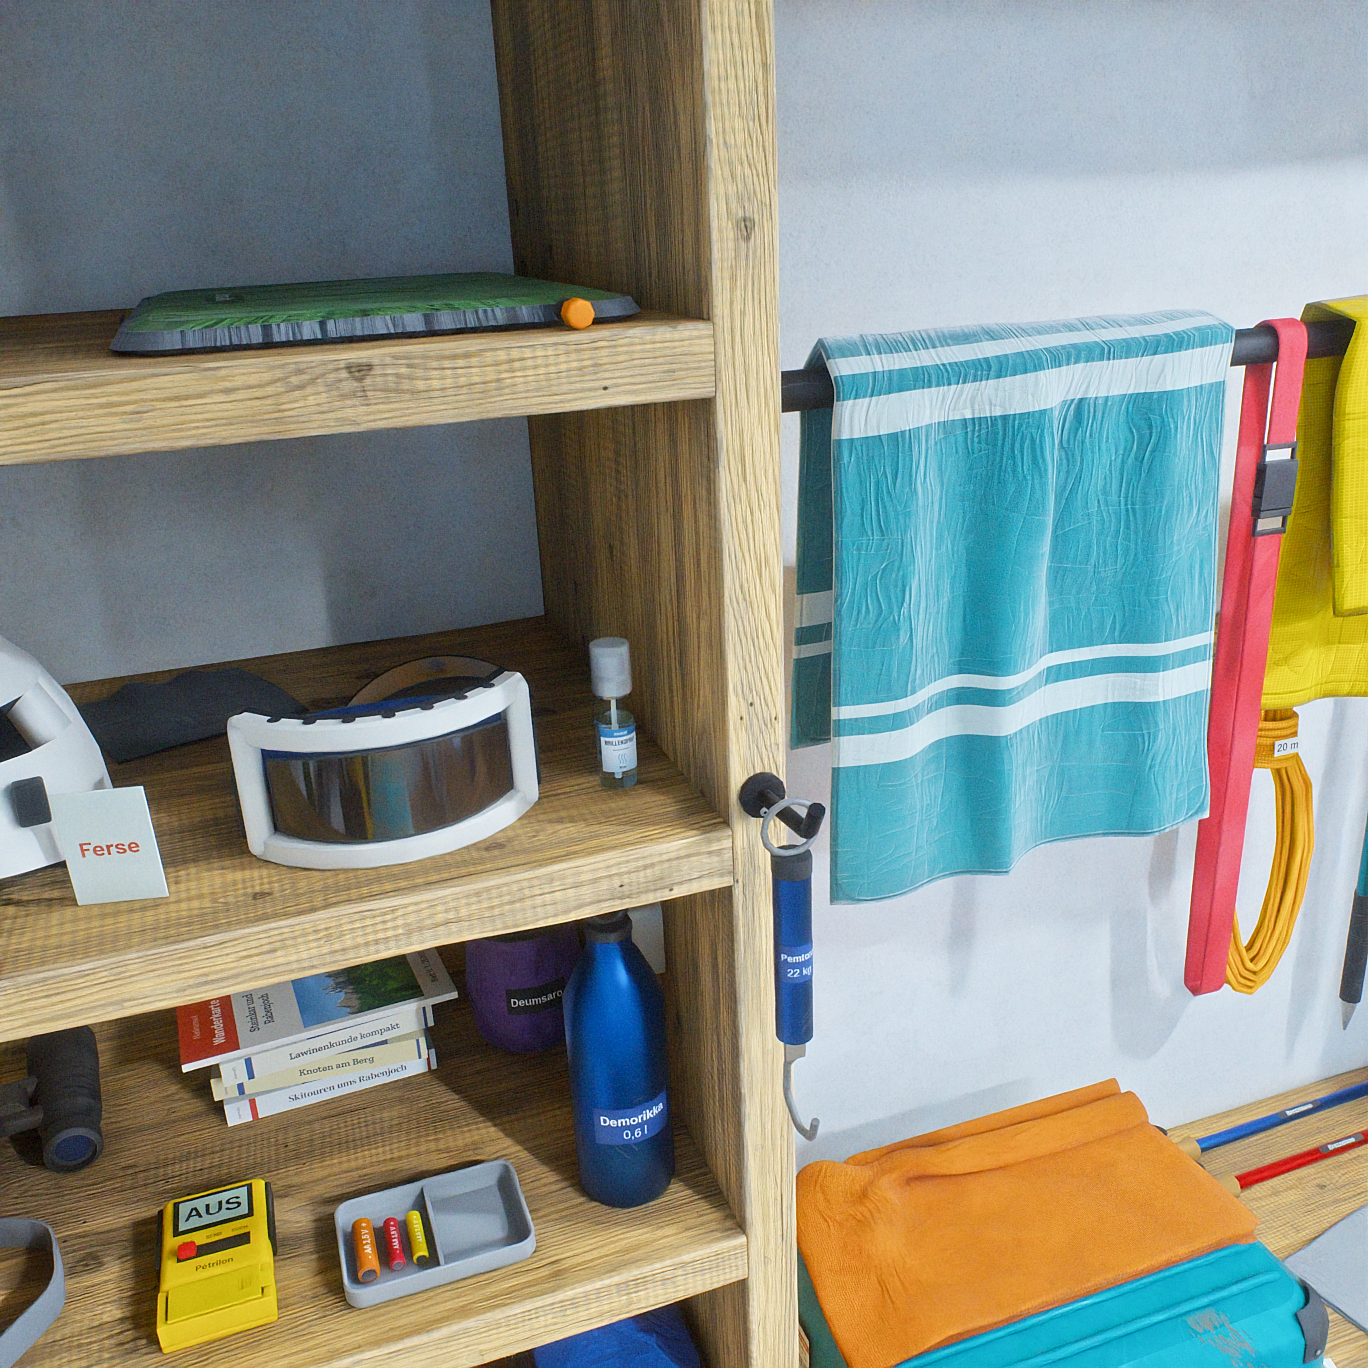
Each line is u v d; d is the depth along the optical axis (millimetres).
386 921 728
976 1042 1595
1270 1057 1797
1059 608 973
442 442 1136
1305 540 1054
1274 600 1067
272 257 1042
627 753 832
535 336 652
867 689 911
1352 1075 1852
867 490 859
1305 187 1353
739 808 783
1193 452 942
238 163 1012
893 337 860
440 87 1043
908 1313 1186
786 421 1240
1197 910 1152
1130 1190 1327
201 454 1072
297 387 620
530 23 926
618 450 888
